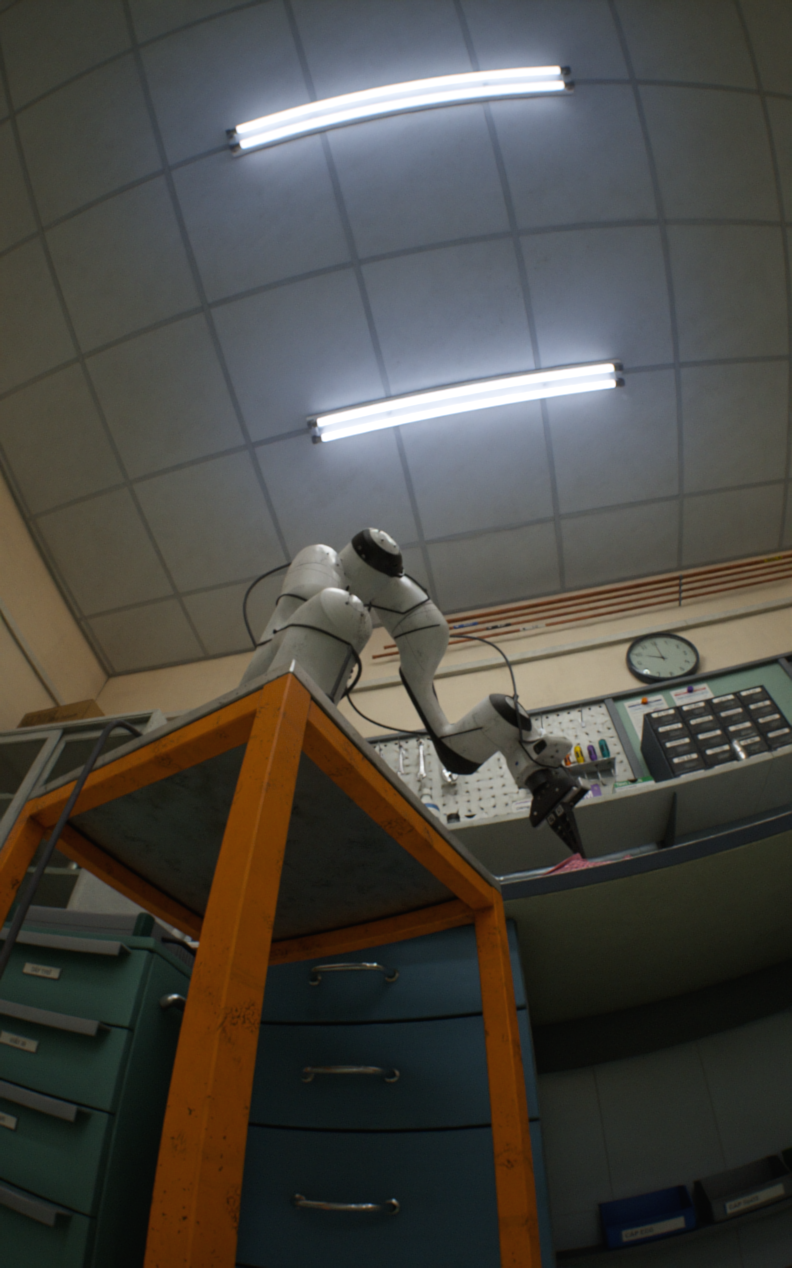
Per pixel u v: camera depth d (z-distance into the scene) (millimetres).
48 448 2148
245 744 434
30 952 710
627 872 659
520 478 2278
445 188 1644
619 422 2132
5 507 2204
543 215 1689
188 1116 154
